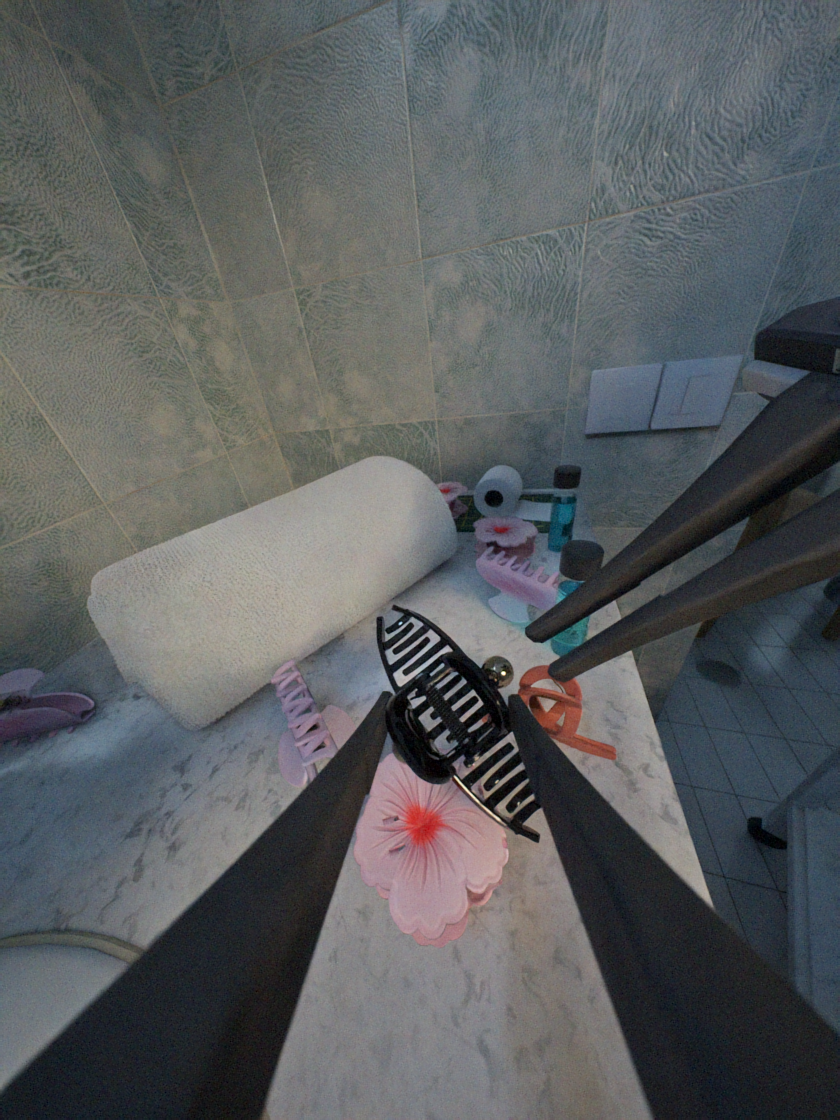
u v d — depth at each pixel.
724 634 1.364
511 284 0.450
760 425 0.115
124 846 0.215
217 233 0.505
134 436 0.429
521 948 0.159
